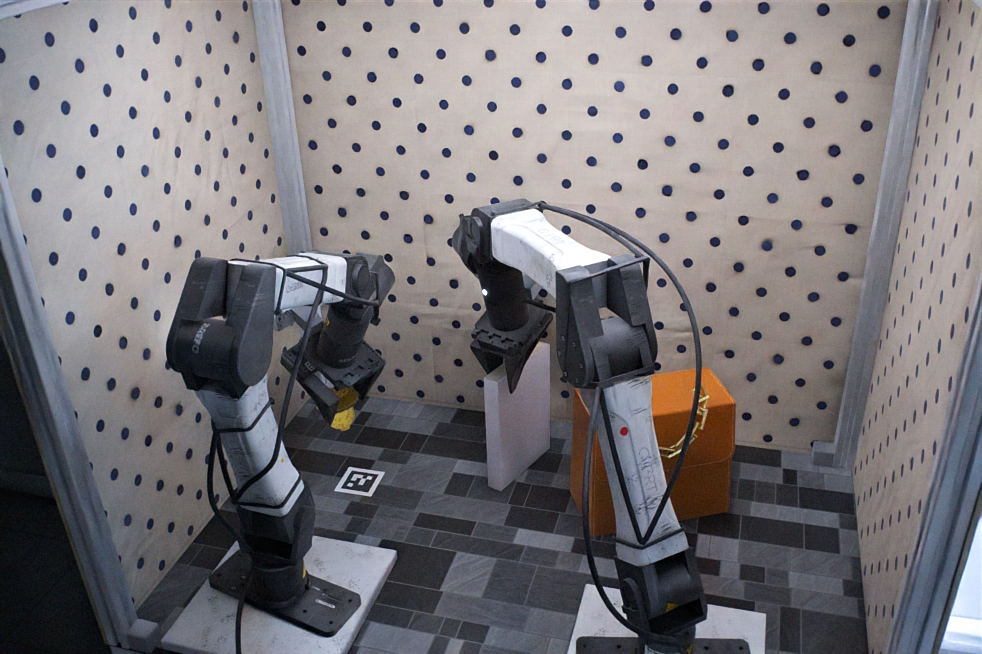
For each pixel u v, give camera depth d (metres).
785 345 1.330
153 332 1.137
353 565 1.200
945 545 0.727
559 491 1.346
